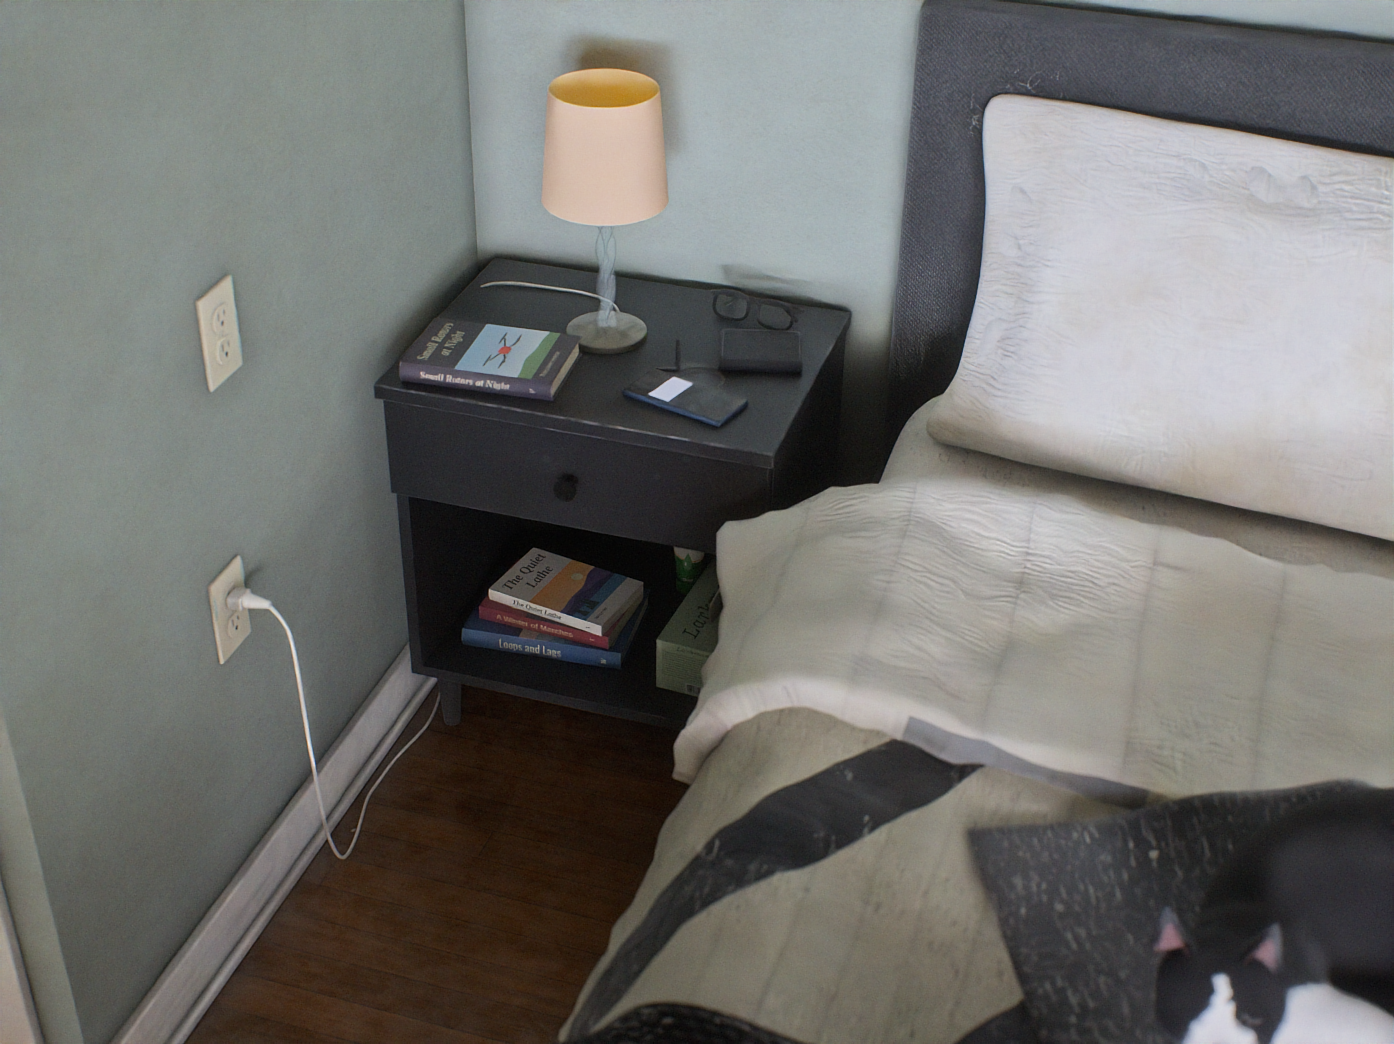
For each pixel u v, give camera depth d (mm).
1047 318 2200
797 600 1970
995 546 2027
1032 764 1742
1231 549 1994
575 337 2440
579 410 2334
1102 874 1644
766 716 1827
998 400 2249
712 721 1874
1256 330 2100
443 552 2658
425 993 2309
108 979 2088
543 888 2466
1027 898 1616
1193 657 1895
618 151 2286
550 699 2616
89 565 1899
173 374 1990
